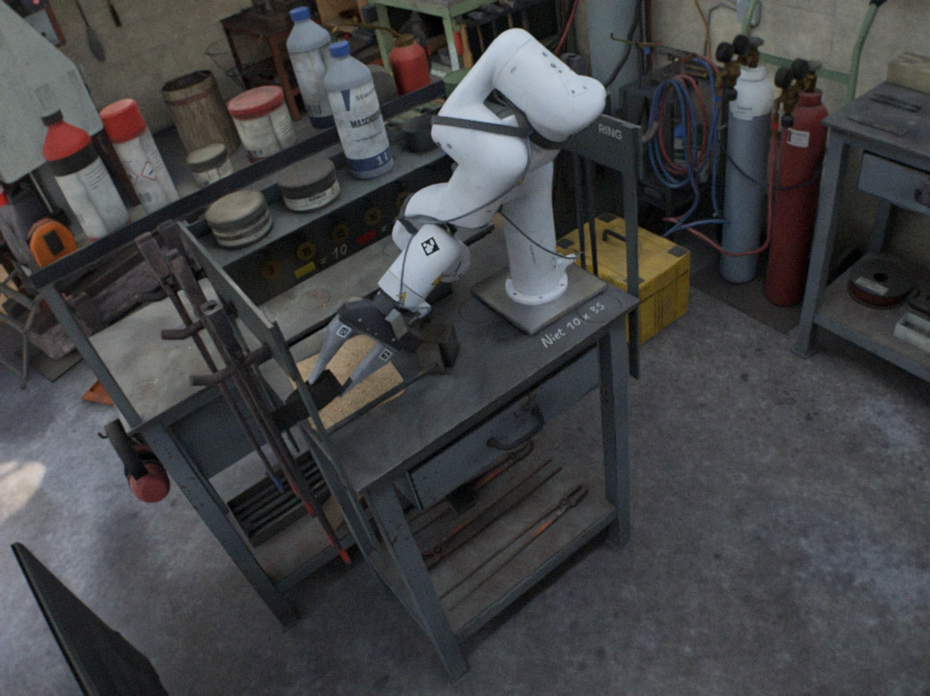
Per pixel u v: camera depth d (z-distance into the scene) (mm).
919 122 1719
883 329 2072
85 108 2686
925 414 2052
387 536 1260
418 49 1364
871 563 1735
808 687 1537
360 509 1165
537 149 1102
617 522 1822
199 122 4212
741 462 2050
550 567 1708
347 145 1209
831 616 1653
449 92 1290
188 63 4926
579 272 1435
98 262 3077
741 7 2324
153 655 1870
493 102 1418
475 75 927
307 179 1169
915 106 1777
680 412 2235
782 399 2201
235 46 5076
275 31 4292
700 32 2566
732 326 2489
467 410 1217
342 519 1881
